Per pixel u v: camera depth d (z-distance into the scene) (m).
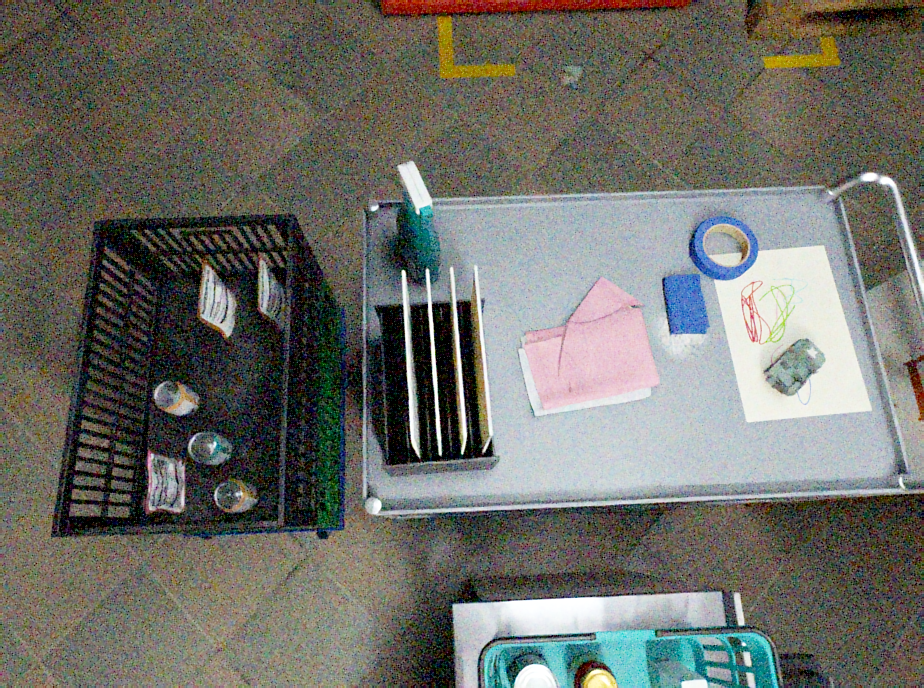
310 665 1.702
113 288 1.299
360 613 1.741
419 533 1.805
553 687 1.041
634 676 1.143
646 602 1.183
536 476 1.014
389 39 2.306
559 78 2.266
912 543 1.815
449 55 2.288
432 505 0.998
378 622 1.736
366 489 0.984
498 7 2.286
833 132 2.214
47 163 2.139
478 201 1.140
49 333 1.965
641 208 1.156
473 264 1.120
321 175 2.139
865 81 2.276
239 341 1.486
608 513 1.828
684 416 1.045
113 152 2.155
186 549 1.784
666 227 1.146
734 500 1.330
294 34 2.309
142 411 1.402
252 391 1.451
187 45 2.288
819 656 1.726
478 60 2.284
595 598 1.184
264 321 1.501
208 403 1.442
